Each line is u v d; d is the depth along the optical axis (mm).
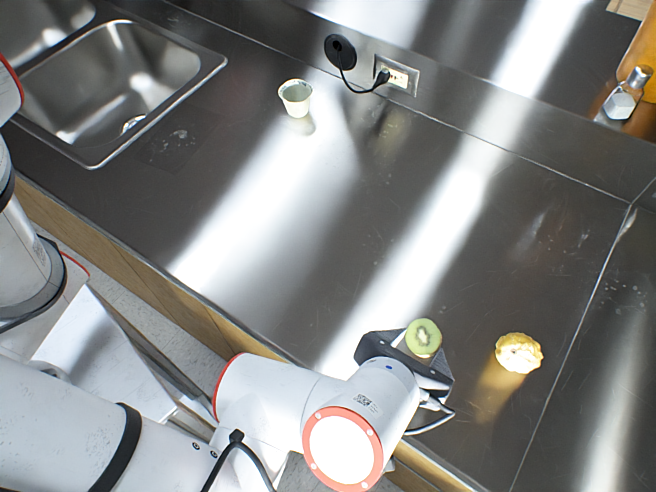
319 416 416
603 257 866
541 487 669
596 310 811
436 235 898
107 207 948
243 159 1010
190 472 381
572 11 1027
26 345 613
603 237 889
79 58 1265
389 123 1061
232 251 887
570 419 717
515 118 939
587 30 990
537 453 693
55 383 334
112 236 923
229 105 1101
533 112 905
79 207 949
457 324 801
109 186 977
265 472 421
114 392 732
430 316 810
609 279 842
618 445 697
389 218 921
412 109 1081
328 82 1138
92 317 800
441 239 893
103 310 807
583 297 824
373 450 397
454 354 774
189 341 1747
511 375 754
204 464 395
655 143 818
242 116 1081
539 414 722
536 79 912
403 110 1082
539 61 940
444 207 933
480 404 731
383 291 837
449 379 585
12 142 1048
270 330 801
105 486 332
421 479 1050
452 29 1001
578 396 735
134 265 1192
